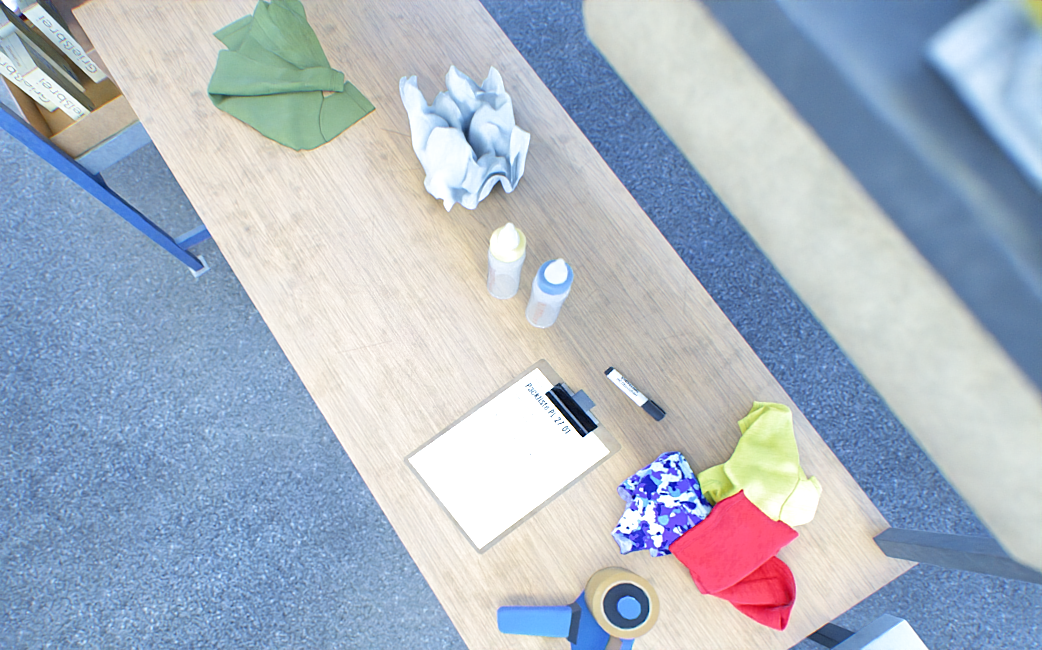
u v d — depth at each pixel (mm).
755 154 290
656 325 722
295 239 745
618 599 608
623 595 609
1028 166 149
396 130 774
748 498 668
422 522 677
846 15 164
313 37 794
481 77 789
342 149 769
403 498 683
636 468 688
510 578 665
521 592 662
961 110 158
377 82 788
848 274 282
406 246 743
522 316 725
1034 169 147
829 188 266
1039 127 140
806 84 174
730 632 653
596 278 734
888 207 174
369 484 686
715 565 637
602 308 726
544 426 694
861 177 176
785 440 686
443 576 666
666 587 663
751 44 183
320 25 806
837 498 681
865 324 292
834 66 163
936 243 167
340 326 723
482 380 709
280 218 751
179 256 1565
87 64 1155
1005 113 147
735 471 657
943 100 159
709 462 689
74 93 1106
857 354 317
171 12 810
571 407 688
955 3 165
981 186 154
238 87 764
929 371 273
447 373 711
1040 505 261
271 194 757
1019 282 153
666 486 648
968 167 155
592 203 753
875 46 162
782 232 306
